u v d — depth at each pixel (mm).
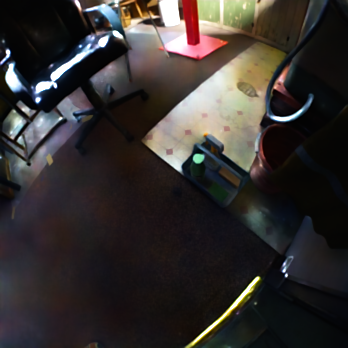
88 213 802
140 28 1776
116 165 886
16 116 1543
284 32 953
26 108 1526
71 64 467
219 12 1244
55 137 1099
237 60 1110
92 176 887
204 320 522
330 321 132
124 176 851
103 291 631
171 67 1176
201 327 508
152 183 809
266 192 668
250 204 687
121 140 949
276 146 658
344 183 134
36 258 737
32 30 425
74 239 756
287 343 183
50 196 891
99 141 981
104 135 993
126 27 1923
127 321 558
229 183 729
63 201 859
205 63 1139
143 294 608
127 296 611
